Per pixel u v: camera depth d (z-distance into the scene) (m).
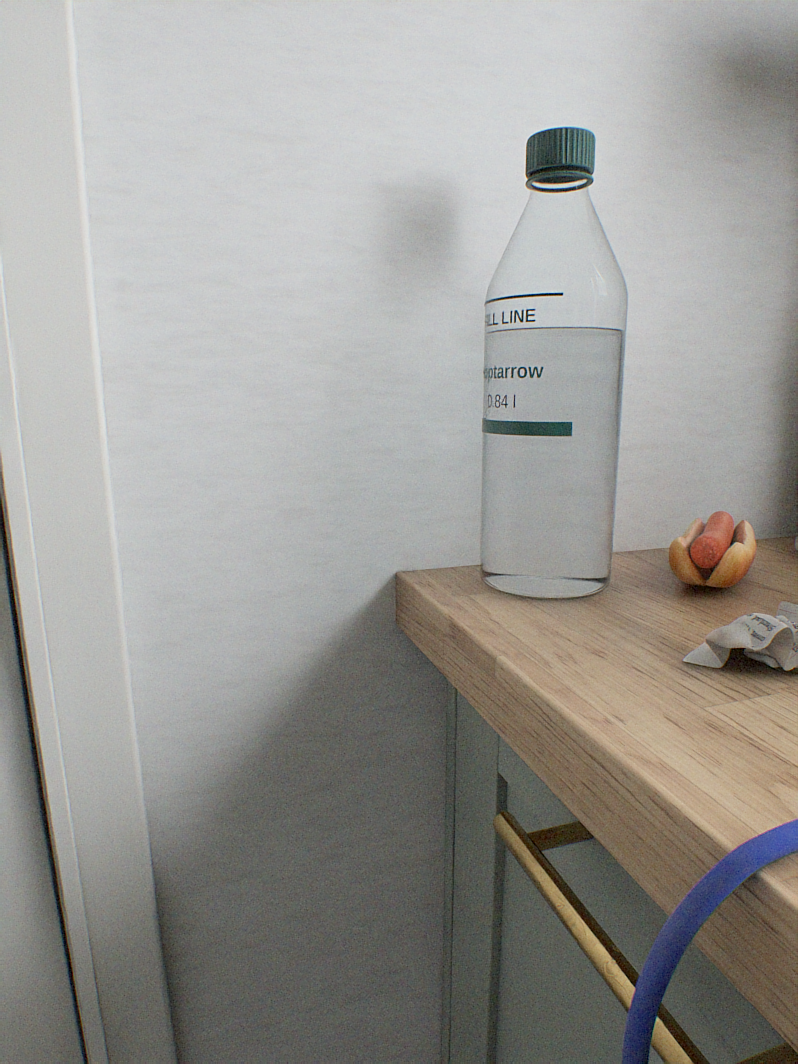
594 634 0.357
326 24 0.395
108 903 0.453
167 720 0.455
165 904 0.482
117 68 0.367
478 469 0.486
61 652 0.410
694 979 0.263
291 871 0.509
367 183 0.422
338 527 0.463
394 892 0.542
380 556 0.477
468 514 0.491
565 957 0.379
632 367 0.508
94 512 0.399
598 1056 0.351
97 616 0.412
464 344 0.463
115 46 0.365
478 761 0.463
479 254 0.453
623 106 0.462
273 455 0.440
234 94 0.388
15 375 0.371
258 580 0.454
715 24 0.470
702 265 0.508
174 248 0.396
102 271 0.387
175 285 0.400
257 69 0.389
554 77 0.443
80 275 0.371
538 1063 0.421
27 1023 0.470
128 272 0.391
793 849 0.176
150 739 0.454
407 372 0.455
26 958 0.460
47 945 0.463
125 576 0.427
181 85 0.379
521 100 0.440
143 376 0.406
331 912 0.527
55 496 0.391
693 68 0.472
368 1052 0.570
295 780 0.493
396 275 0.439
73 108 0.353
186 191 0.392
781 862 0.182
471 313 0.460
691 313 0.514
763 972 0.177
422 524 0.482
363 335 0.441
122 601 0.418
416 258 0.441
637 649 0.336
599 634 0.357
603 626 0.369
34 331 0.370
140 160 0.381
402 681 0.503
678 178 0.487
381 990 0.559
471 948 0.501
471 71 0.426
